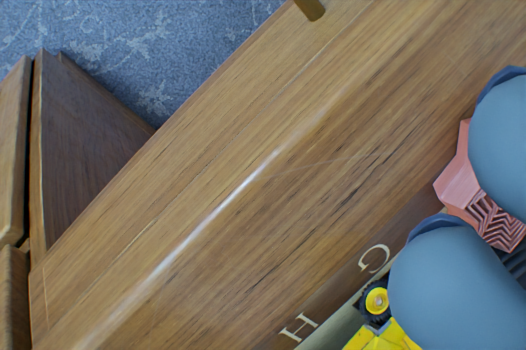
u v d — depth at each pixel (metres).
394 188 0.205
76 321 0.197
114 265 0.201
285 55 0.236
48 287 0.259
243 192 0.179
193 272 0.186
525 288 0.228
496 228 0.218
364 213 0.205
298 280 0.209
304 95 0.184
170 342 0.199
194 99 0.273
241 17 0.924
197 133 0.246
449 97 0.193
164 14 0.868
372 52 0.175
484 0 0.178
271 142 0.181
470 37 0.183
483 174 0.080
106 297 0.192
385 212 0.209
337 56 0.185
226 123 0.235
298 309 0.217
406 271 0.091
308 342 0.231
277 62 0.237
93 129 0.646
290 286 0.209
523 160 0.072
